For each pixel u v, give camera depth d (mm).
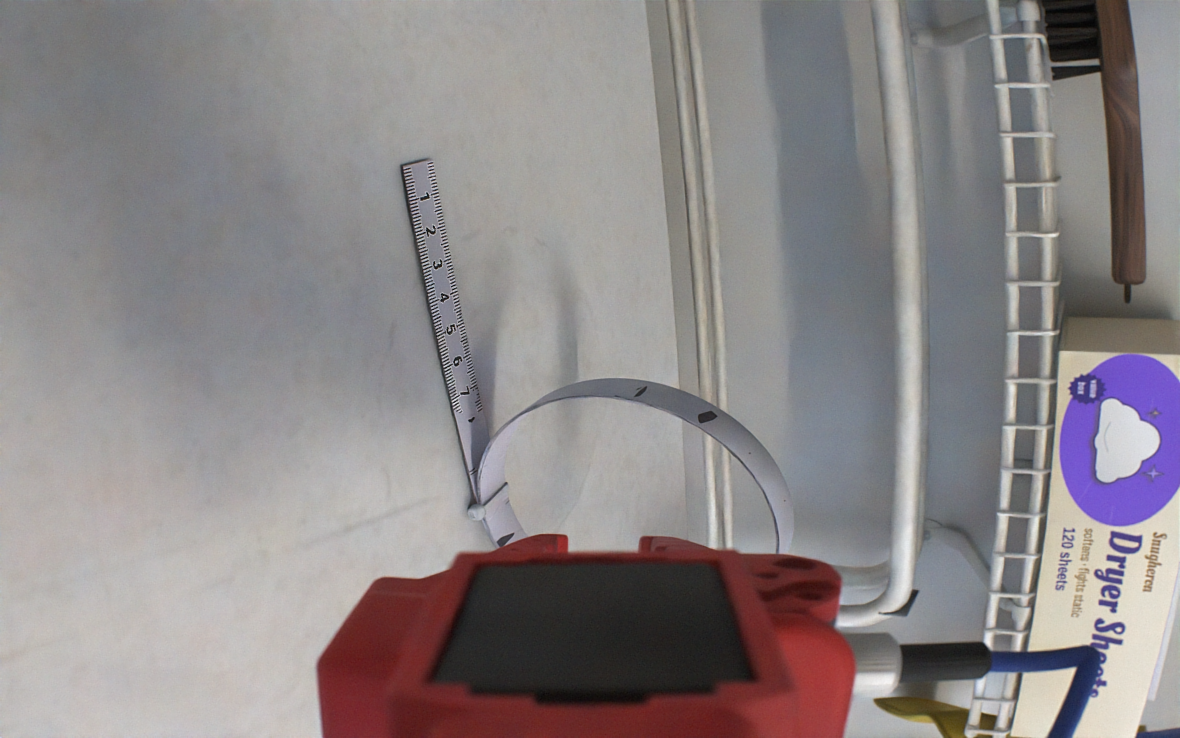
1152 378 388
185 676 182
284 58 200
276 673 205
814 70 524
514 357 285
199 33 178
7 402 149
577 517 322
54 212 155
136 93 167
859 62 511
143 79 168
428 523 253
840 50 514
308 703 214
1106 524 413
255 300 199
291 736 209
